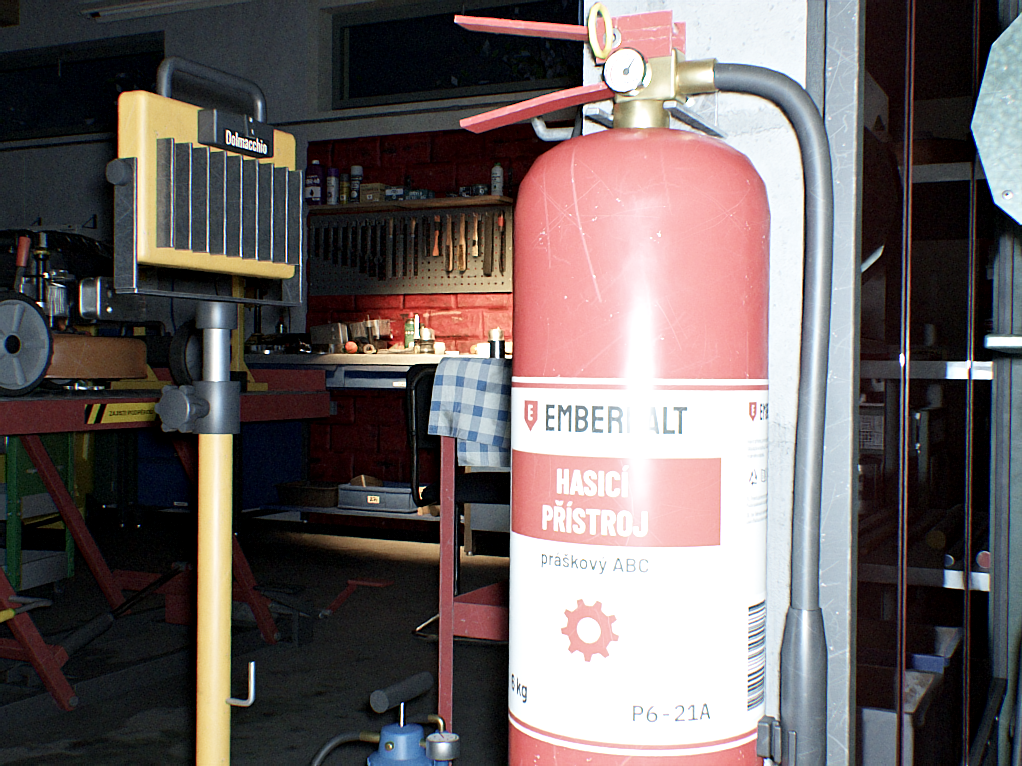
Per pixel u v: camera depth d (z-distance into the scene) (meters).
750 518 0.682
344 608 4.302
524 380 0.698
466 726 2.902
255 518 6.816
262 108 1.243
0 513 4.159
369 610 4.271
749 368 0.680
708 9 0.805
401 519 6.444
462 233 6.190
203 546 1.176
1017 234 2.081
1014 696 2.090
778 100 0.689
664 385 0.655
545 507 0.681
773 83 0.687
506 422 1.628
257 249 1.193
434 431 1.667
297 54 6.682
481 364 1.640
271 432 6.387
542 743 0.684
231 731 2.848
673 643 0.658
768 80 0.688
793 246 0.781
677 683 0.659
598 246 0.661
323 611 3.723
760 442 0.692
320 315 6.641
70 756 2.656
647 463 0.656
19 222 7.583
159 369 4.041
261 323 6.802
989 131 0.931
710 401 0.662
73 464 4.472
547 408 0.680
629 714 0.658
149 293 1.086
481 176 6.211
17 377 2.806
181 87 7.029
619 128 0.697
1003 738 2.098
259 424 6.296
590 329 0.663
